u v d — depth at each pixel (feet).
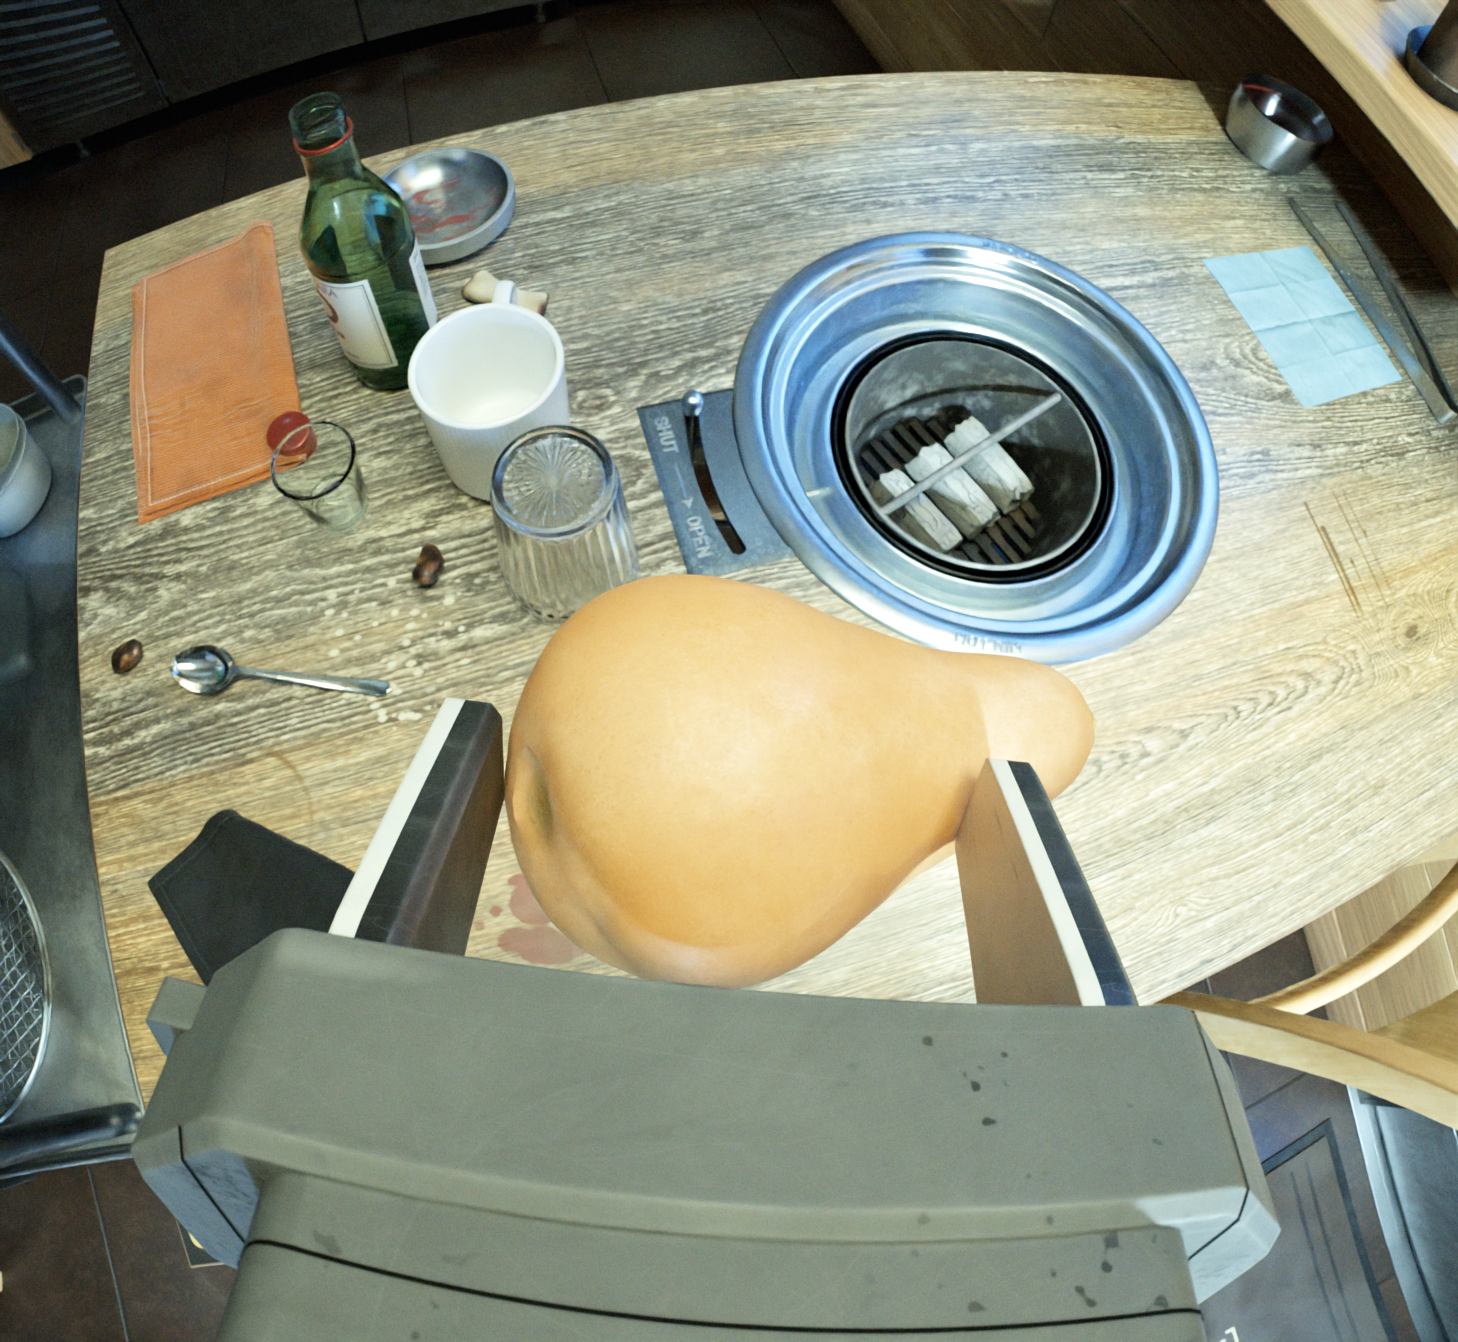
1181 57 3.114
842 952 1.559
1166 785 1.695
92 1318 2.985
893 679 0.478
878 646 0.495
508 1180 0.212
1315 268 2.223
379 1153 0.211
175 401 1.797
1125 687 1.752
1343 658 1.818
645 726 0.403
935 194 2.142
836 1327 0.195
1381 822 1.703
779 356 1.964
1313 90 2.553
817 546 1.782
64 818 2.088
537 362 1.705
